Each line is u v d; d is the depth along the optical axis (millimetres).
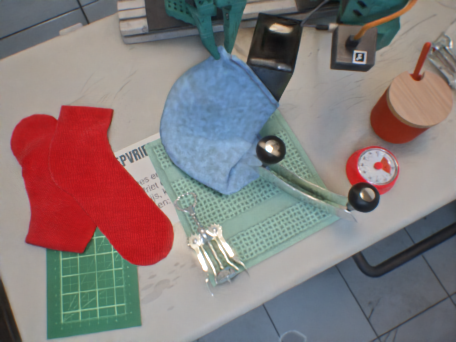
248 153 621
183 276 575
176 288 570
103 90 667
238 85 515
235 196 608
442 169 624
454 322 1364
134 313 556
